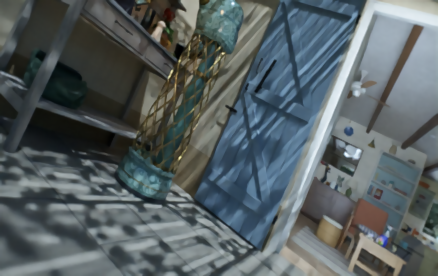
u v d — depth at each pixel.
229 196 2.285
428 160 6.424
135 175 1.724
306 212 6.519
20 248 0.805
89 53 2.021
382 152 6.251
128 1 1.686
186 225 1.765
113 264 0.990
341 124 7.067
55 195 1.191
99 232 1.128
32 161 1.355
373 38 3.480
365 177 6.551
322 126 2.325
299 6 2.430
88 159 1.849
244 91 2.438
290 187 2.159
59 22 1.765
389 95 4.617
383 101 4.666
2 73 1.479
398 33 3.134
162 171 1.767
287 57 2.363
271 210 2.104
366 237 3.370
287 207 2.288
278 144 2.217
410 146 6.261
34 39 1.674
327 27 2.277
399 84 4.120
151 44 1.833
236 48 2.668
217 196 2.329
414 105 4.437
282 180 2.137
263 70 2.428
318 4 2.337
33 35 1.662
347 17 2.226
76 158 1.737
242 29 2.691
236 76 2.593
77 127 2.149
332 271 2.857
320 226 4.556
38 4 1.627
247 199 2.194
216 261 1.515
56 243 0.917
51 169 1.396
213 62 1.926
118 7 1.512
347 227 4.604
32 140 1.592
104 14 1.472
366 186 6.497
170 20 2.402
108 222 1.244
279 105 2.270
